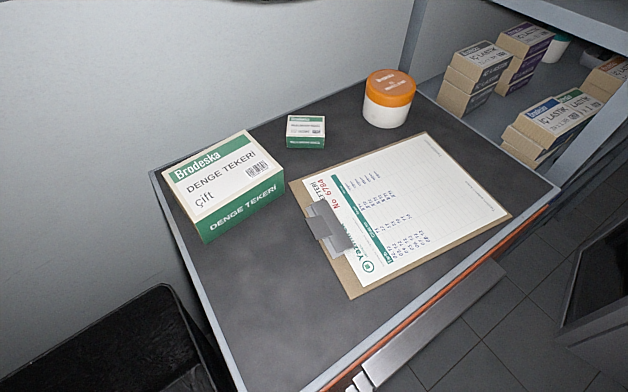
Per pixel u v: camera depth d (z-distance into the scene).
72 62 0.451
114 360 0.912
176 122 0.606
